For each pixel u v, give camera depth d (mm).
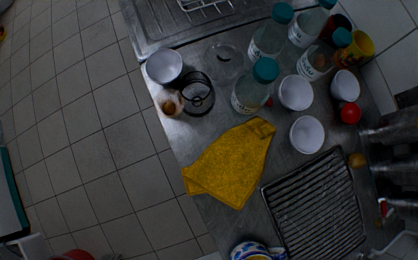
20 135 1389
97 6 1570
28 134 1391
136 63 1477
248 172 503
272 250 455
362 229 462
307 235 465
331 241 476
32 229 1263
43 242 1225
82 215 1304
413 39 312
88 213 1308
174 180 1355
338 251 455
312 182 487
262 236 487
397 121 375
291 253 458
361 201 496
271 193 484
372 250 449
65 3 1592
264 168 514
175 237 1294
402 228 474
